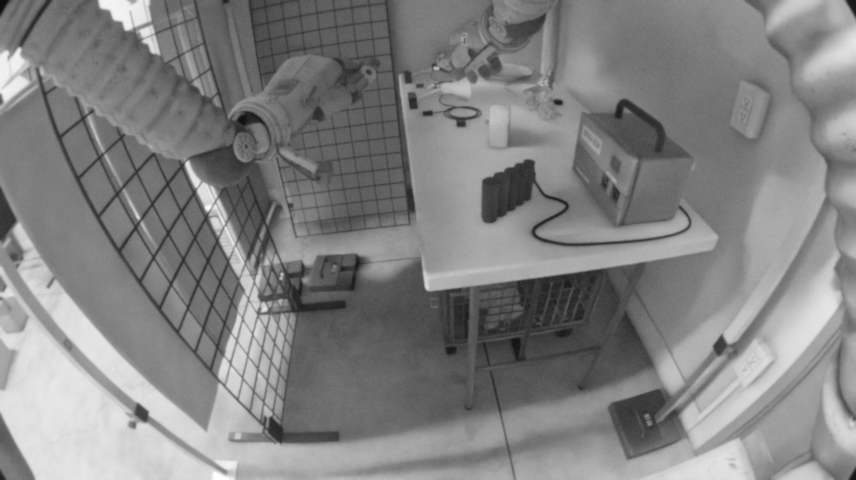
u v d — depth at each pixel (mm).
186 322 978
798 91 90
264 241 1880
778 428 588
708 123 813
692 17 752
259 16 1363
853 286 83
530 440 1045
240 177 395
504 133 883
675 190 606
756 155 659
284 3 1349
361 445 1068
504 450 1030
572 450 1002
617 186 626
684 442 945
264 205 2005
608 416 1070
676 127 957
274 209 2104
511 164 855
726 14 621
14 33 106
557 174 813
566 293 1222
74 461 877
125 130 274
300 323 1457
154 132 285
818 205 418
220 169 366
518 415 1115
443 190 785
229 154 364
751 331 716
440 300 1157
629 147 596
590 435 1030
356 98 554
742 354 708
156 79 260
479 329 1139
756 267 700
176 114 290
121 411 1106
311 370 1288
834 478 61
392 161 1807
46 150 462
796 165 534
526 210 716
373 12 1420
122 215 724
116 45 213
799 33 71
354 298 1548
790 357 568
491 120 874
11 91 1196
